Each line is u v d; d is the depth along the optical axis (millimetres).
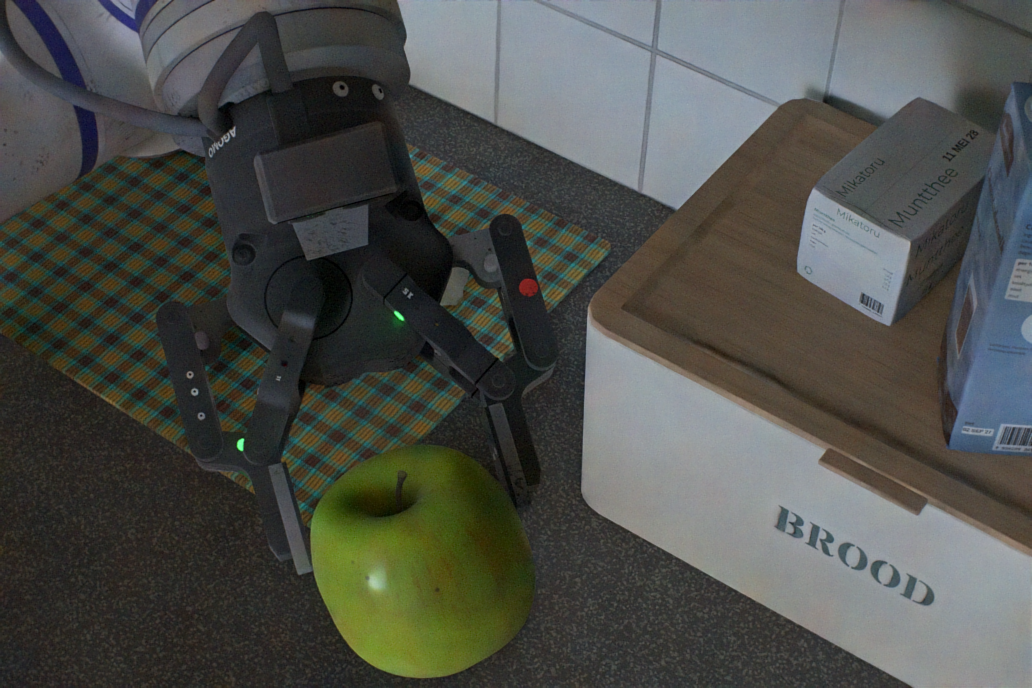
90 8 718
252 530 1062
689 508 1014
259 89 630
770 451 938
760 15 1121
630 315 967
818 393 935
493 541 582
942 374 927
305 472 1090
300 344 619
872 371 947
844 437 909
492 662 1001
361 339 627
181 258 1221
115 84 728
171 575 1036
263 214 617
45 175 724
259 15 560
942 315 979
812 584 988
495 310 1195
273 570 1041
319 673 992
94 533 1055
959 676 958
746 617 1028
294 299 621
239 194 624
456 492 582
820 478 926
